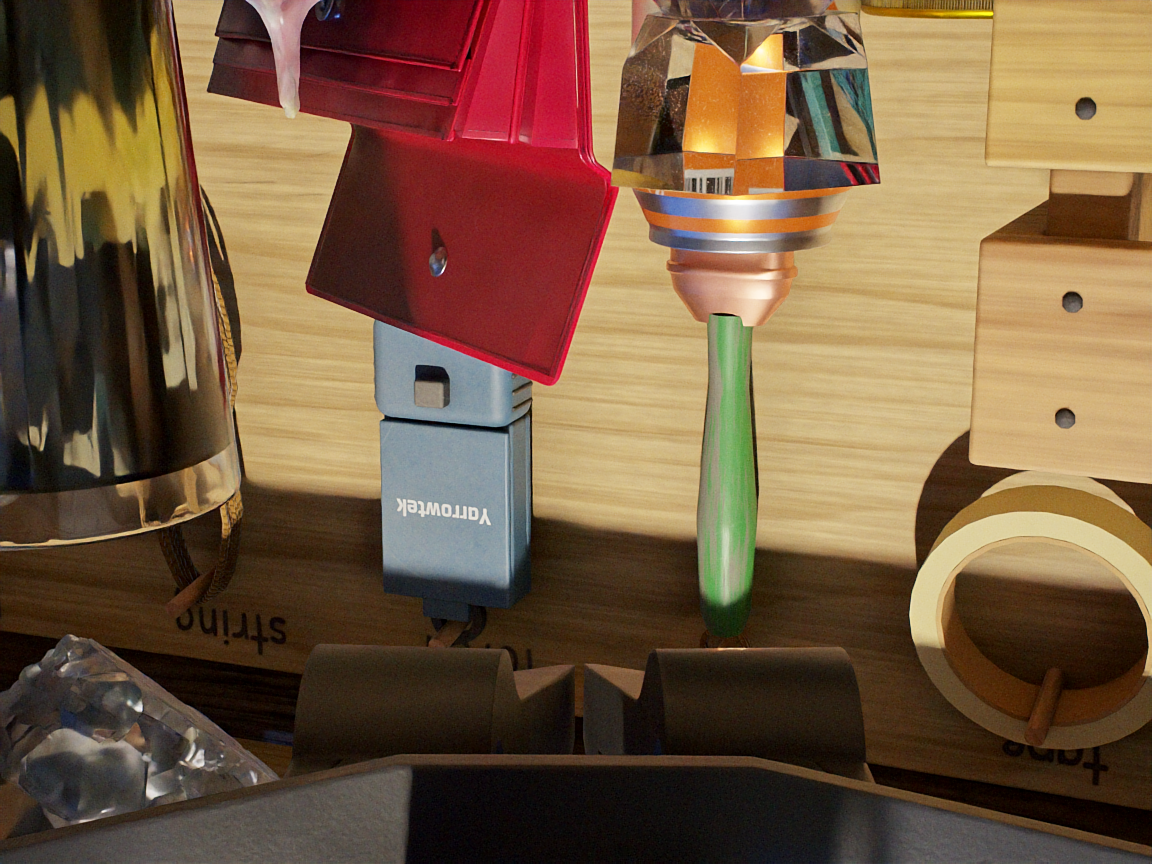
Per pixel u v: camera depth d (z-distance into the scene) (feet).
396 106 2.138
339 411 3.034
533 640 2.996
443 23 2.057
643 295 2.813
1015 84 1.333
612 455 2.883
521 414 2.829
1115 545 2.498
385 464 2.881
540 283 2.211
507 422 2.799
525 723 0.742
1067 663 2.705
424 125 2.074
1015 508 2.539
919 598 2.623
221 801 0.528
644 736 0.709
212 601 3.193
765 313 2.661
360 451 3.036
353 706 0.662
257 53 2.423
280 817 0.528
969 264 2.637
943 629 2.633
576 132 2.115
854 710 0.661
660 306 2.807
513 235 2.277
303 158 2.964
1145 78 1.300
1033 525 2.527
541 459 2.926
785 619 2.839
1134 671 2.617
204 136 3.017
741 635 2.789
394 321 2.448
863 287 2.695
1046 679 2.689
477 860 0.529
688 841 0.528
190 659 3.302
